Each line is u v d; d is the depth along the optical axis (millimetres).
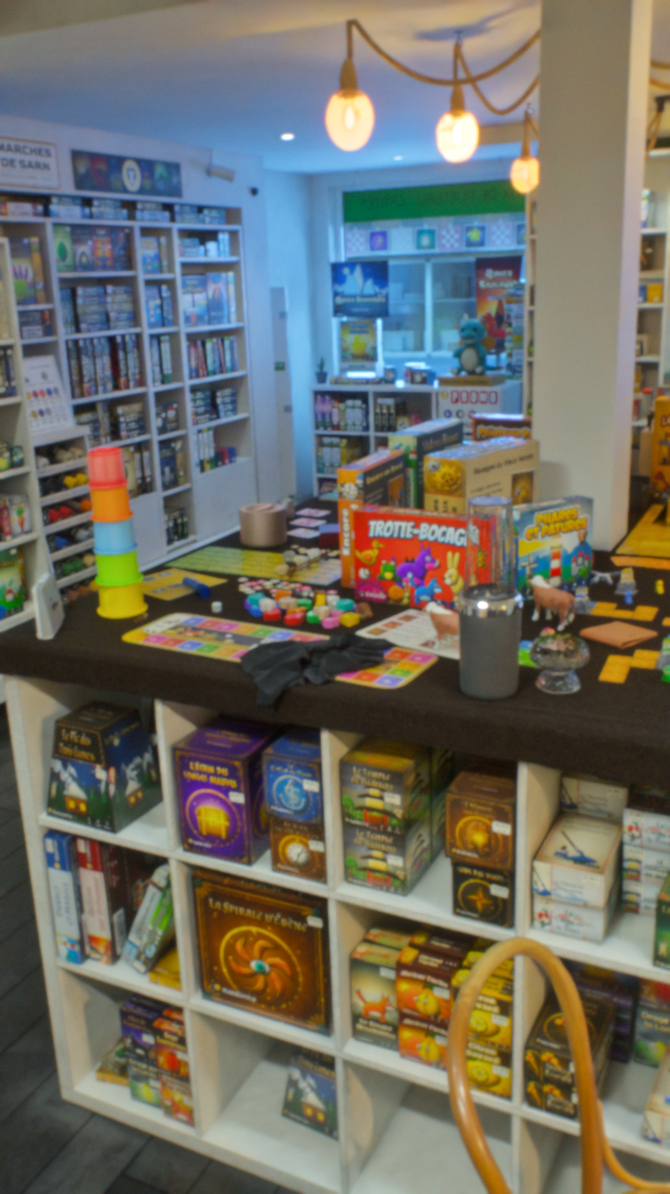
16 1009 2736
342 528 2290
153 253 5856
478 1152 1227
